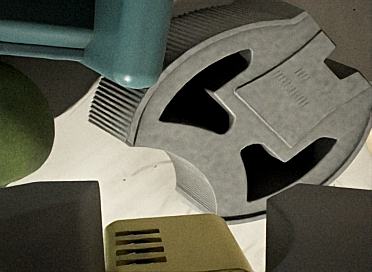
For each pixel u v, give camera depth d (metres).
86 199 0.118
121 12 0.177
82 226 0.113
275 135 0.308
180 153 0.298
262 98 0.300
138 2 0.173
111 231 0.165
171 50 0.296
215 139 0.300
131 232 0.164
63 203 0.105
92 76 0.335
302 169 0.322
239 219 0.312
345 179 0.389
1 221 0.092
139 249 0.151
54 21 0.206
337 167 0.320
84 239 0.114
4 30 0.201
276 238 0.099
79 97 0.336
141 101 0.285
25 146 0.280
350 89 0.310
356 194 0.117
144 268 0.138
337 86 0.308
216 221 0.168
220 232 0.159
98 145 0.345
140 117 0.287
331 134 0.315
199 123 0.313
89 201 0.121
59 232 0.105
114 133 0.303
